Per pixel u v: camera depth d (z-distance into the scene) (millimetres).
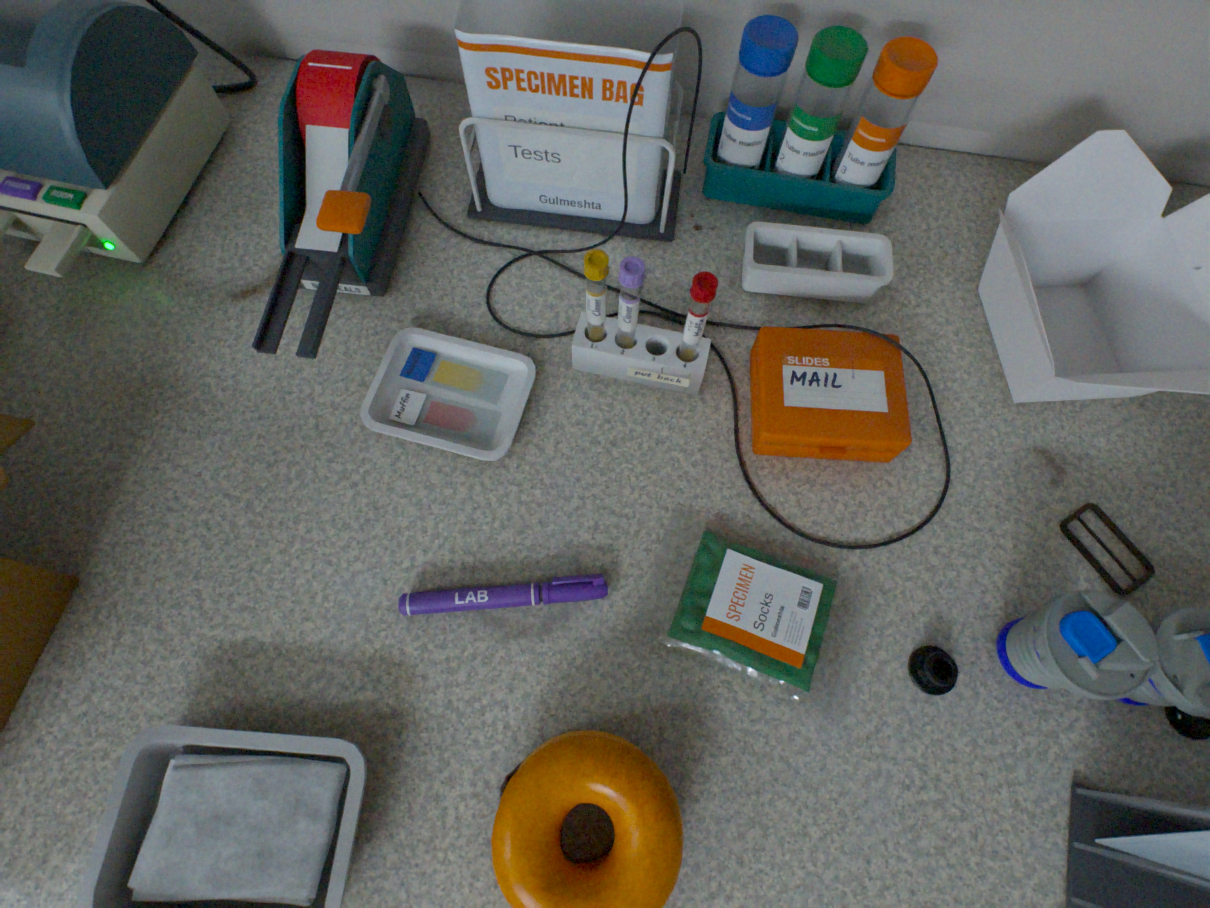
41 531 444
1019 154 585
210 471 462
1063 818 394
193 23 599
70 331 501
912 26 500
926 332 517
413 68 605
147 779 377
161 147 506
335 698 410
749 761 402
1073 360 510
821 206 541
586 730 382
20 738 398
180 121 518
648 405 489
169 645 419
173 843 360
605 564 444
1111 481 474
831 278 493
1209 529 463
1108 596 372
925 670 411
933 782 400
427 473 465
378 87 467
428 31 568
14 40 428
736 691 416
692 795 394
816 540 451
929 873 382
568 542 449
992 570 449
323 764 376
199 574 436
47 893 369
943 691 416
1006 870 383
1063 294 533
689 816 390
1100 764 405
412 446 472
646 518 457
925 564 449
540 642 425
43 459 463
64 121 436
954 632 433
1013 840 389
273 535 447
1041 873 383
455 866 378
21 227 504
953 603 440
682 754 402
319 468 465
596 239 543
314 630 424
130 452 466
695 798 394
